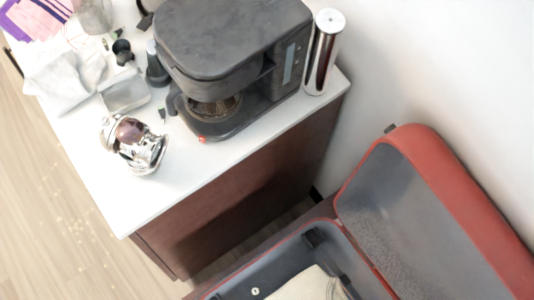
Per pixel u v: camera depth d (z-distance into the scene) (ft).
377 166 3.711
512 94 2.371
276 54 2.920
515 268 2.743
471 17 2.326
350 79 3.791
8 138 6.385
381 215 4.074
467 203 2.871
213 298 4.053
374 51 3.281
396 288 3.883
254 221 5.504
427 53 2.805
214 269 5.944
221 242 5.350
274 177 4.523
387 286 3.916
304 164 4.817
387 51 3.150
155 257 4.282
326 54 3.088
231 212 4.589
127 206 3.309
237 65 2.686
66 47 3.686
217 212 4.301
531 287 2.707
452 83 2.758
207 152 3.451
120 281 5.849
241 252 6.022
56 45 3.690
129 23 3.769
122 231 3.253
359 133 4.186
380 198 4.003
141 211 3.302
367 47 3.327
